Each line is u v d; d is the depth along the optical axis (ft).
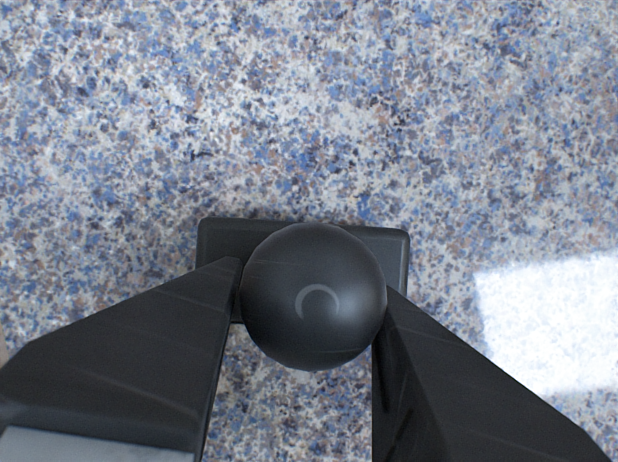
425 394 0.262
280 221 0.456
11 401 0.199
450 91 0.509
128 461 0.202
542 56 0.514
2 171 0.485
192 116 0.494
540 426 0.255
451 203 0.513
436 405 0.254
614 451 0.532
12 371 0.211
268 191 0.501
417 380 0.275
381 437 0.311
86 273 0.493
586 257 0.523
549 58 0.514
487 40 0.509
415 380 0.276
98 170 0.490
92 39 0.486
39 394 0.204
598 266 0.525
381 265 0.456
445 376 0.284
